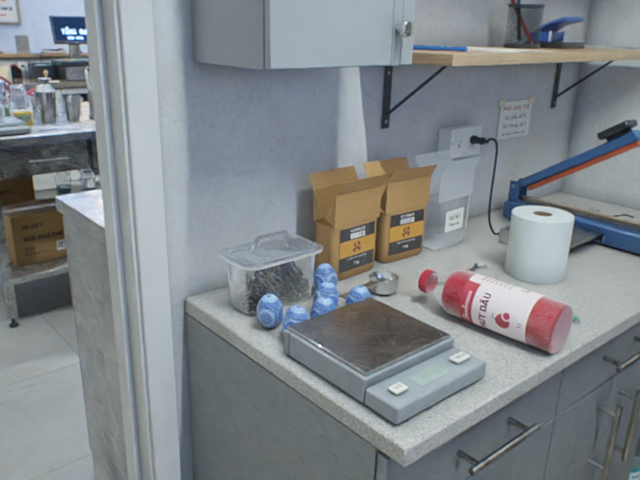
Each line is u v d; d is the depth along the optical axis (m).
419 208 1.343
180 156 1.066
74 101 3.018
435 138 1.496
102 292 1.556
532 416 1.034
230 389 1.075
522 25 1.445
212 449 1.181
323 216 1.242
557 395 1.077
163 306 1.108
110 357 1.607
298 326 0.945
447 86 1.473
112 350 1.584
